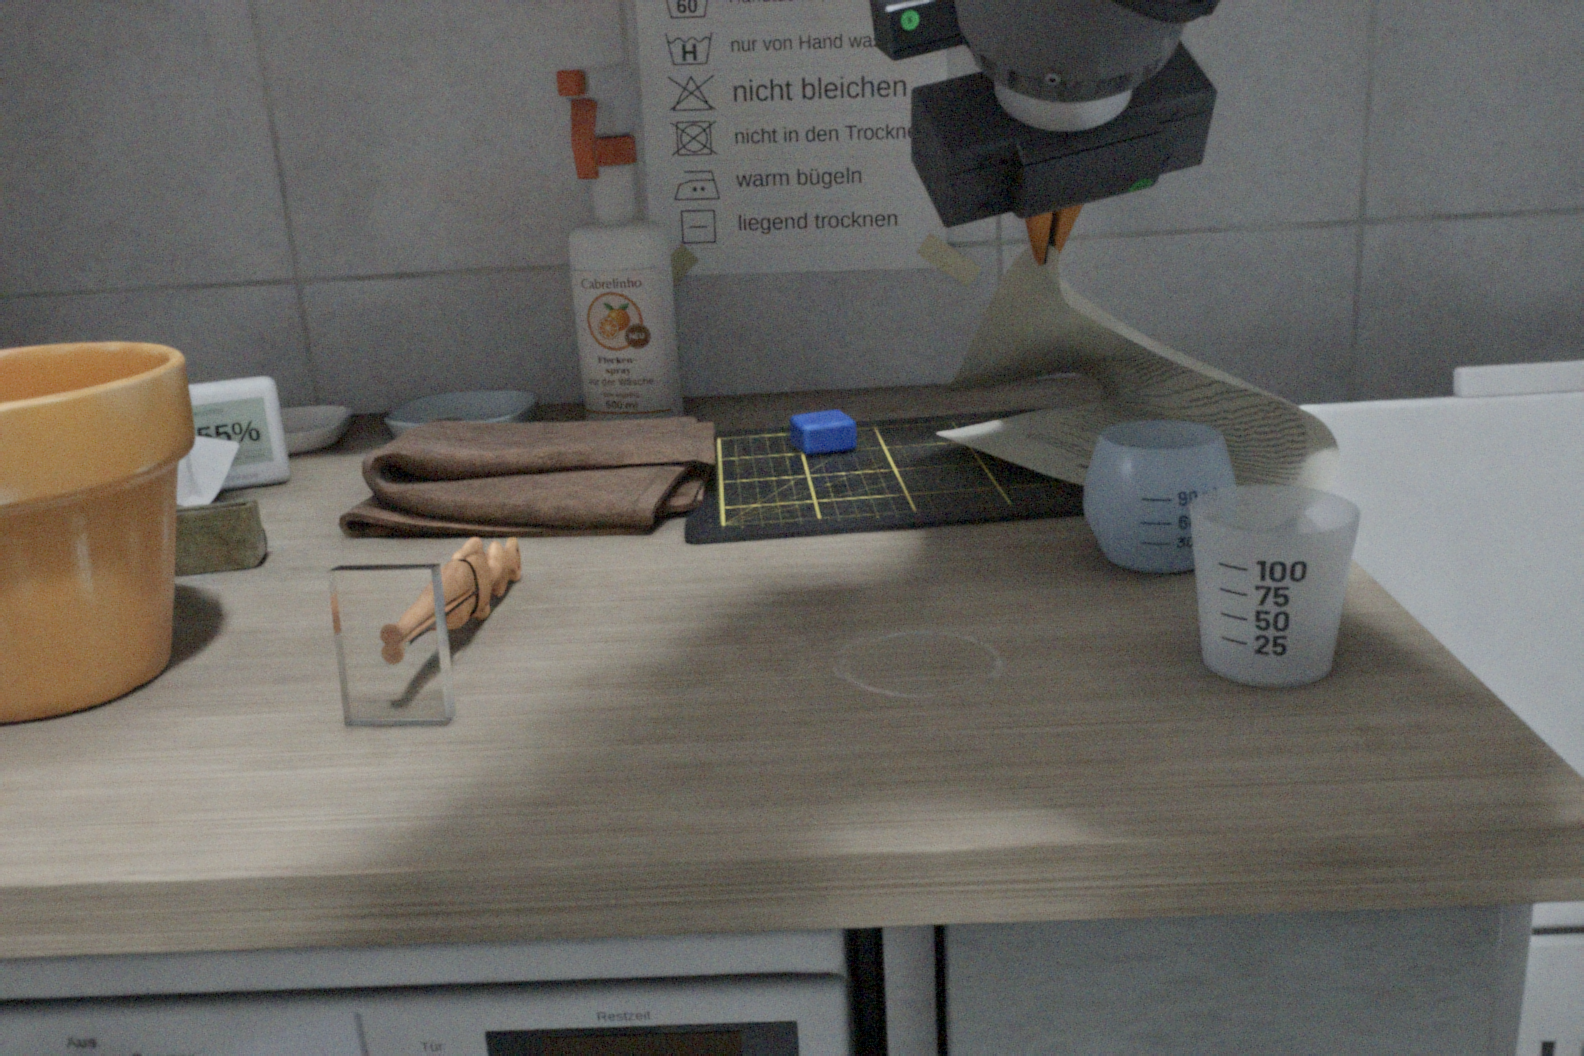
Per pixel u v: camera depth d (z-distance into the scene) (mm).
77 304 1042
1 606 533
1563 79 969
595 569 695
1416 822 431
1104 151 639
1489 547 885
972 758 486
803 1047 499
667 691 553
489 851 446
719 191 1004
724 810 462
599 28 974
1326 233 1004
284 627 644
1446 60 967
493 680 573
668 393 955
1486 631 890
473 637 619
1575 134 980
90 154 1009
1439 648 550
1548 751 468
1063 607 612
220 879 443
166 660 602
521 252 1022
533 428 843
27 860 458
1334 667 539
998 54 597
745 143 993
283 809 480
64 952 452
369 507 762
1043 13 565
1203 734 493
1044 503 742
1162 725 502
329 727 540
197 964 497
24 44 987
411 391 1056
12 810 491
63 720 560
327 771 505
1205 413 833
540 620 634
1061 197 646
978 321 1030
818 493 783
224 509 714
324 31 979
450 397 1014
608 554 715
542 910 443
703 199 1006
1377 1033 476
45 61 990
